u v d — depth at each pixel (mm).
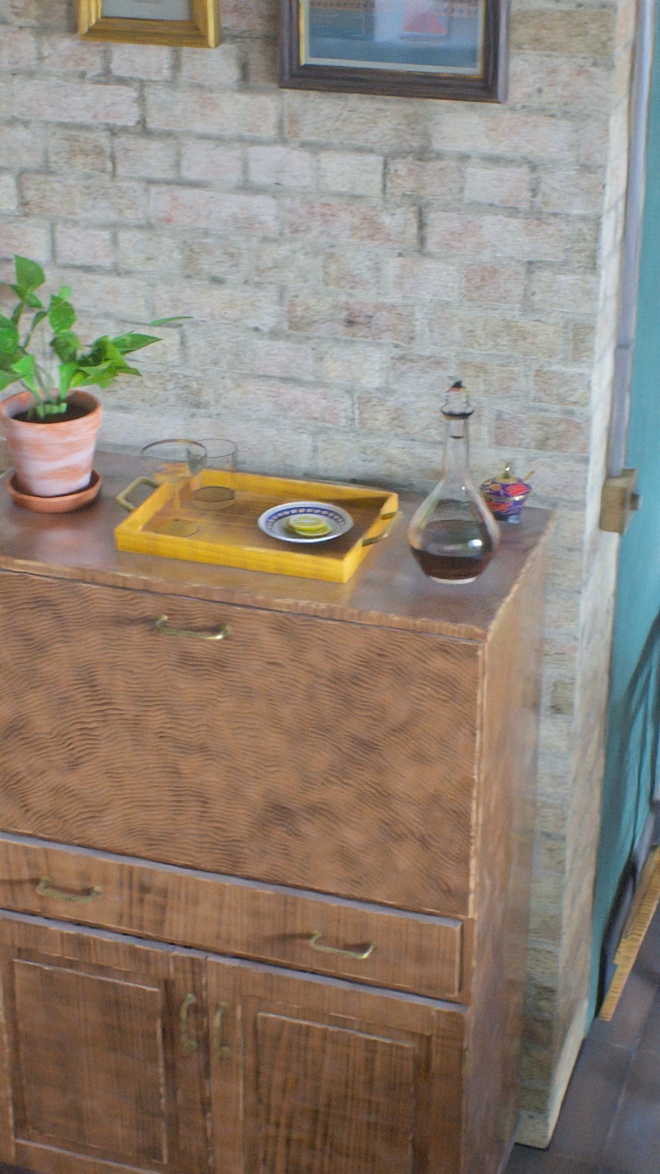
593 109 2823
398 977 3022
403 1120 3139
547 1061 3560
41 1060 3344
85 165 3117
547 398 3027
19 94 3104
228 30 2952
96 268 3190
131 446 3309
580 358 2983
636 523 3613
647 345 3442
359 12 2855
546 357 3000
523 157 2885
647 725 4175
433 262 2996
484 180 2915
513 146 2881
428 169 2937
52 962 3249
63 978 3249
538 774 3315
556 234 2914
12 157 3151
